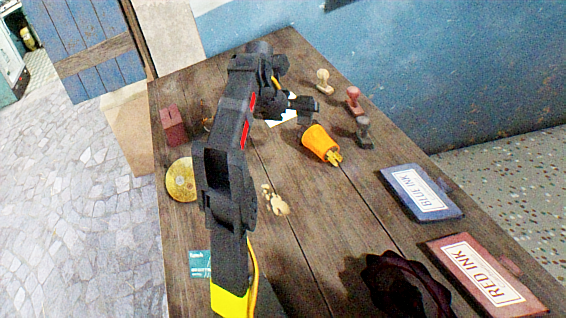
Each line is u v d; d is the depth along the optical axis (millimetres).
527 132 1213
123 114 1854
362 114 761
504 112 1193
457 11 1065
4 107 4209
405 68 1177
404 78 1195
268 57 644
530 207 1064
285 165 776
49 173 2604
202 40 1254
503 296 450
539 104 1159
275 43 1132
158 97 1253
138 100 1793
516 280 455
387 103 1250
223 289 452
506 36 1075
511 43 1082
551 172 1100
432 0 1062
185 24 1244
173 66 1332
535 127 1199
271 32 1196
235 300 438
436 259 520
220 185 471
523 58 1098
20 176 2792
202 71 1231
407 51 1149
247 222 430
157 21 1255
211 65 1230
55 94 3687
